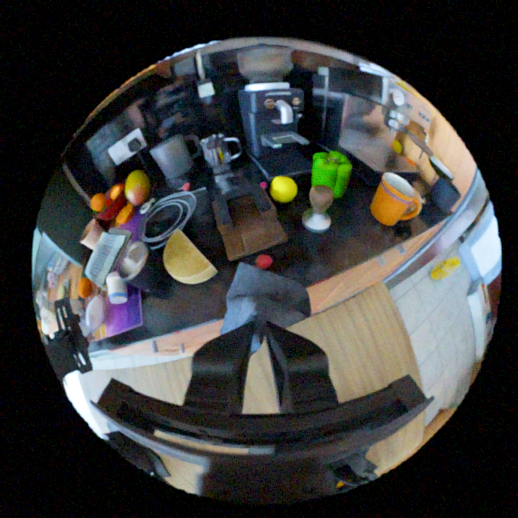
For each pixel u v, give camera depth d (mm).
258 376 206
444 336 835
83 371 122
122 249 326
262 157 415
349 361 202
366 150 367
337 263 273
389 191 235
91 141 184
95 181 337
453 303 940
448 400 440
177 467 106
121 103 146
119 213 369
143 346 370
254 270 242
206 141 369
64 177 175
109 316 258
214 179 415
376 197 282
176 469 101
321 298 638
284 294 233
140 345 350
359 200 340
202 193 390
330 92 249
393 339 204
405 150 419
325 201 241
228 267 286
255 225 307
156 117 294
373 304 235
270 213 297
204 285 275
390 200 246
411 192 232
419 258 640
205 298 265
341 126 317
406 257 701
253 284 244
